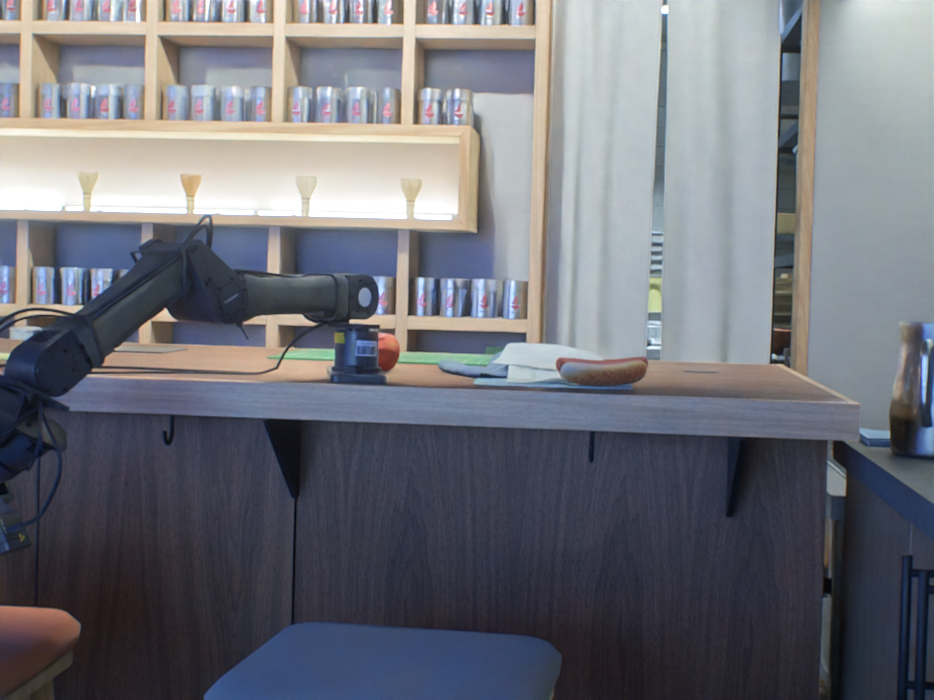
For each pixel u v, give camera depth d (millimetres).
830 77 3917
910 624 1830
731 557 2113
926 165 3898
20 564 2226
